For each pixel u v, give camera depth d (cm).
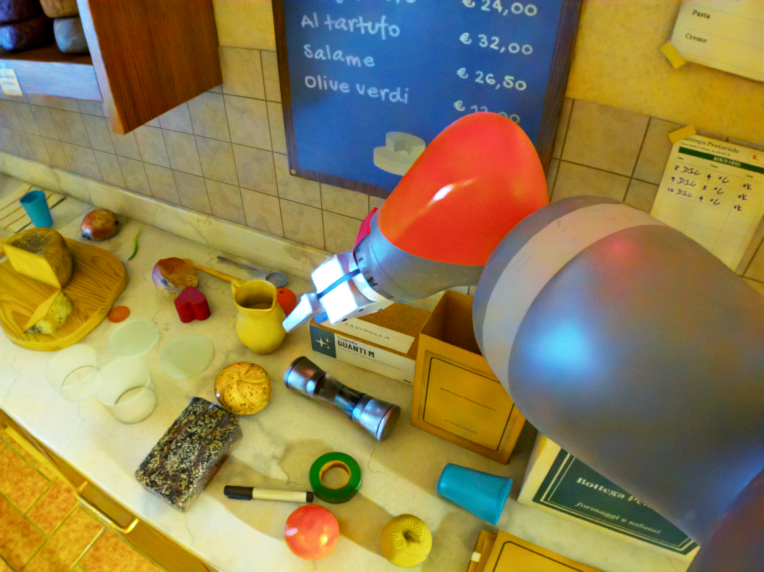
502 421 68.3
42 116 122.7
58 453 75.8
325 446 78.2
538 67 60.1
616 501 59.3
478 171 36.2
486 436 72.4
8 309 97.7
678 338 19.0
